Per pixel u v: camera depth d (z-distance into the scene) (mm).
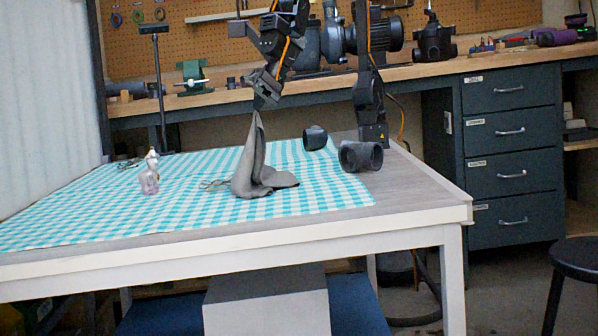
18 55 1581
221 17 2941
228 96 2452
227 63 3064
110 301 2494
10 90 1510
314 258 1061
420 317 2360
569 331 2175
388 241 1060
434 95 2843
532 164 2570
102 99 2188
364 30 1701
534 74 2527
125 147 2958
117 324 2758
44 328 1689
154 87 2662
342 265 2602
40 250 1106
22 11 1617
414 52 2662
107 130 2202
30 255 1081
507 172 2570
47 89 1750
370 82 1690
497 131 2544
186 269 1057
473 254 3066
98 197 1526
